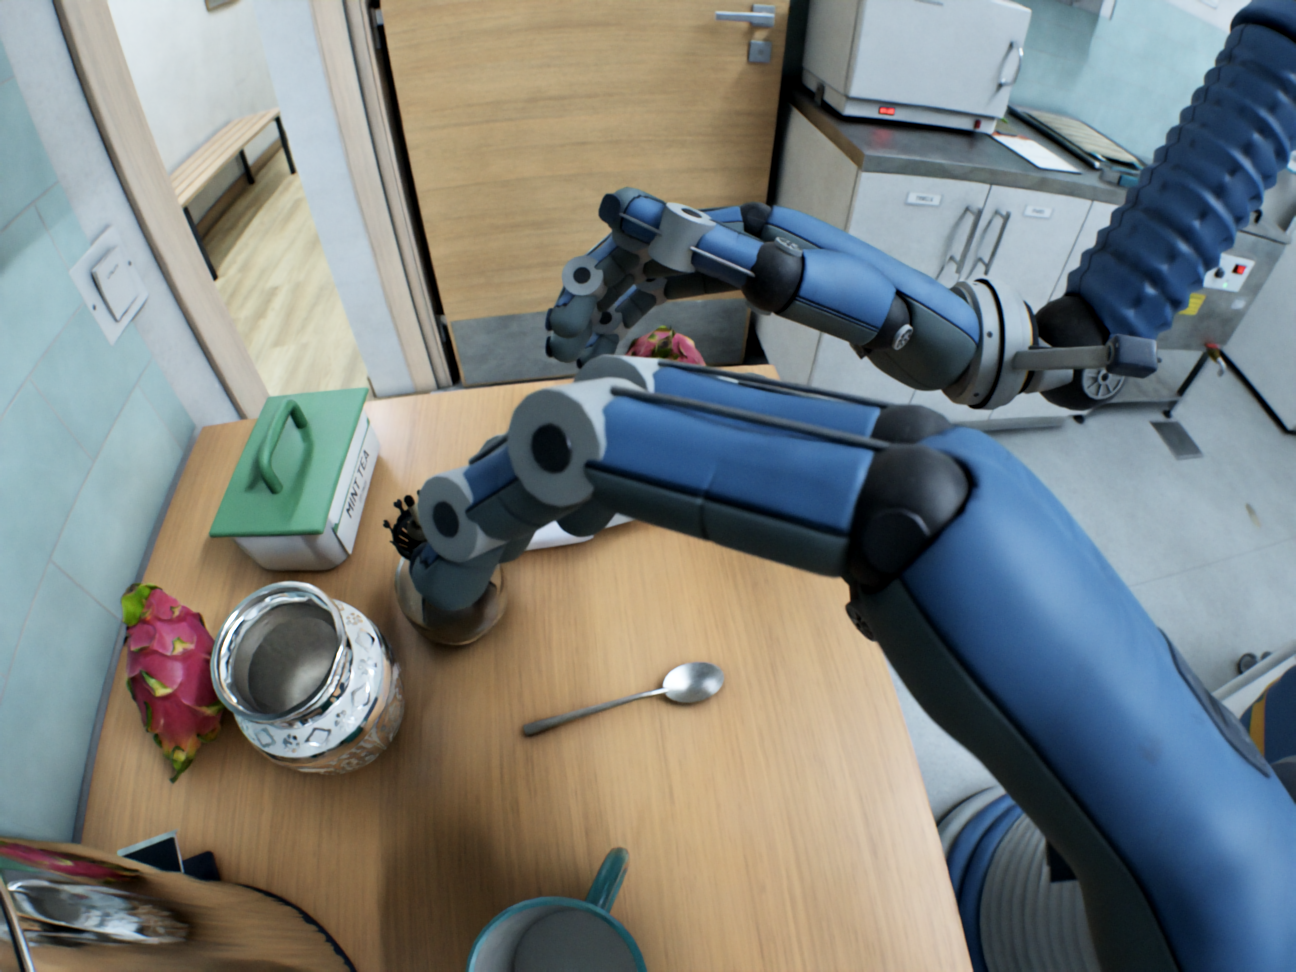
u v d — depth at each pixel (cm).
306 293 234.5
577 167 141.2
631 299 41.6
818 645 42.4
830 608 44.2
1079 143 123.3
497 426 55.7
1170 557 152.6
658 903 31.7
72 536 36.4
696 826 34.6
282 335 215.8
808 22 119.0
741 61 123.4
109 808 31.7
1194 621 138.1
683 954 29.7
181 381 54.2
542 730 38.0
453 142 130.7
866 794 35.6
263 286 240.9
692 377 16.1
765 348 185.6
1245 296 142.5
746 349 206.7
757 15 110.3
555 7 108.9
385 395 191.6
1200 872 7.1
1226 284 134.2
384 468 52.5
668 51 120.2
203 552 46.3
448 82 118.7
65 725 32.2
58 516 34.9
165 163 238.3
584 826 34.6
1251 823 7.1
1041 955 64.2
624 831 34.4
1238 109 22.7
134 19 185.8
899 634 10.0
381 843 33.1
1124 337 24.8
